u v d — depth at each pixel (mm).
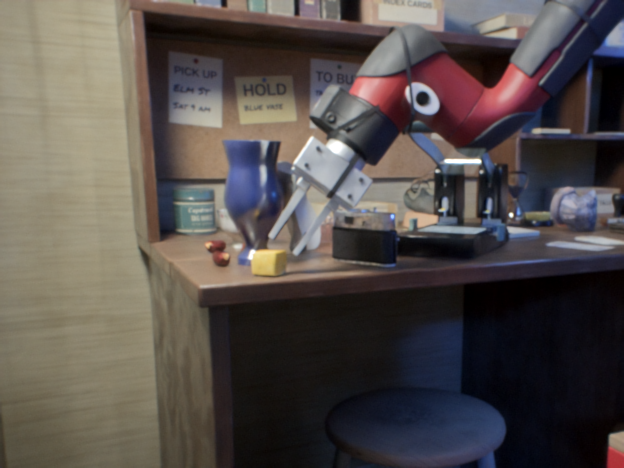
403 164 1558
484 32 1508
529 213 1488
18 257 1259
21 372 1297
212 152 1362
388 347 1648
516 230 1322
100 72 1262
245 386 1500
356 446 1079
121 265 1339
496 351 1601
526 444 1526
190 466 1078
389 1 1314
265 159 909
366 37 1294
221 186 1396
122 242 1332
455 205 1175
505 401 1585
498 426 1157
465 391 1742
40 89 1226
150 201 1150
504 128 874
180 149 1334
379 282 902
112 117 1284
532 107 869
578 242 1219
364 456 1067
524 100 859
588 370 1324
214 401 871
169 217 1362
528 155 1729
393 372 1668
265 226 931
